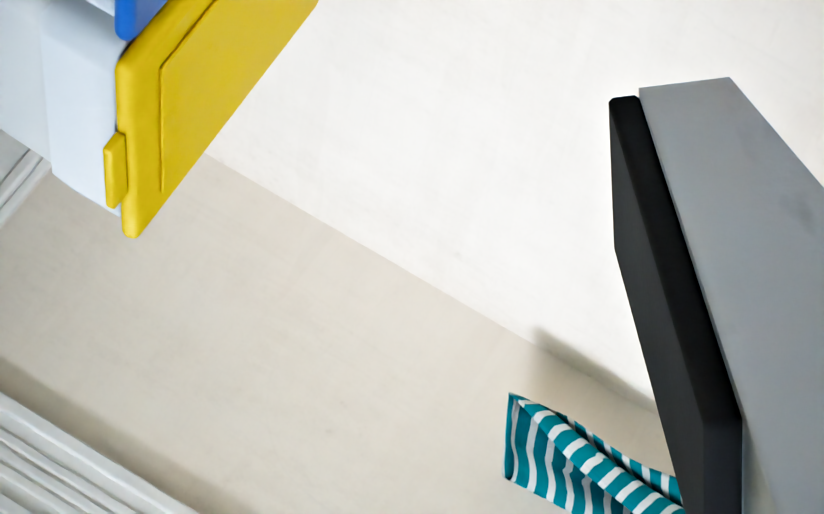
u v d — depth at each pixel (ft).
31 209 8.107
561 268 7.563
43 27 5.596
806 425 0.329
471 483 7.759
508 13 6.584
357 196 7.954
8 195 8.065
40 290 7.934
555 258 7.533
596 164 6.952
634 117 0.412
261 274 8.093
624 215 0.414
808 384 0.337
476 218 7.615
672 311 0.361
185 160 6.235
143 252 8.075
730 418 0.336
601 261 7.385
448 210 7.677
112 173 5.776
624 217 0.415
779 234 0.373
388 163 7.652
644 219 0.384
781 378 0.339
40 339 7.831
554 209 7.294
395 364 7.970
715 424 0.336
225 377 7.849
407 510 7.671
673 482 7.647
